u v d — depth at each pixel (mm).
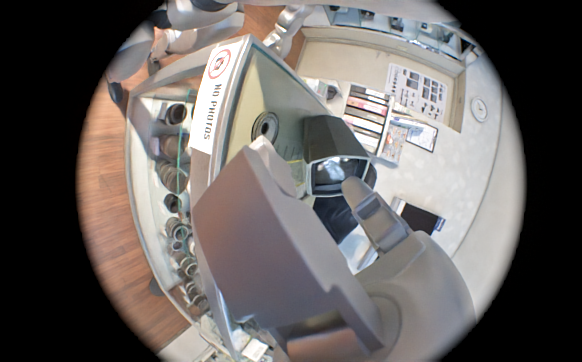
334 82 1103
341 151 190
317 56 1576
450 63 839
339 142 201
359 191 123
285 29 290
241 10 197
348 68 1488
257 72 123
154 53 338
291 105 204
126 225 536
